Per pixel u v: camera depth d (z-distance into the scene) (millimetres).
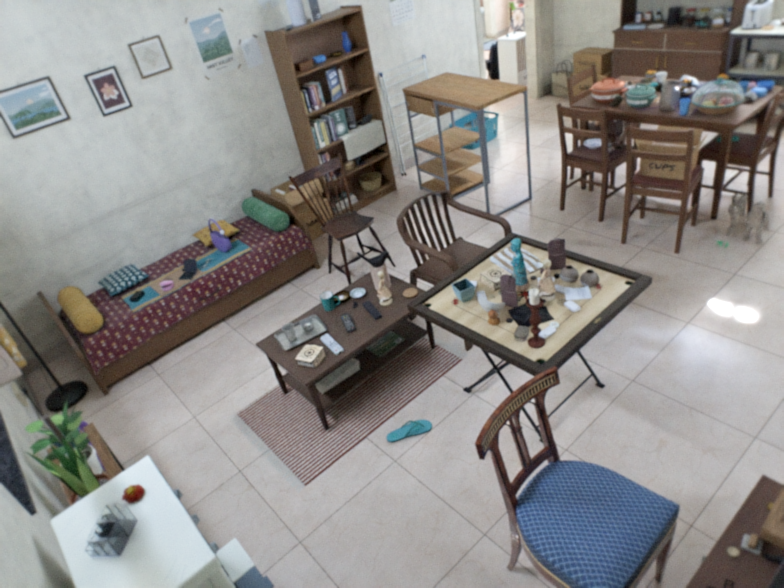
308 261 4587
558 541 1887
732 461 2562
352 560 2522
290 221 4572
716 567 1760
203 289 4032
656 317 3425
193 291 3992
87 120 3917
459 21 5800
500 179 5379
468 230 4709
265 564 2587
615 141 4581
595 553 1829
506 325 2606
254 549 2660
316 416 3284
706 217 4196
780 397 2791
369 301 3360
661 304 3511
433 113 4754
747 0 5166
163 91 4174
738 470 2521
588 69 4766
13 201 3793
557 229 4456
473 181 5307
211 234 4275
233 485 2994
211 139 4530
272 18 4522
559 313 2603
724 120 3737
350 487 2842
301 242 4441
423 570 2423
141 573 1561
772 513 1810
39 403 3898
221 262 4161
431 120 6009
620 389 3024
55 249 4059
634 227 4271
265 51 4576
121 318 3787
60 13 3615
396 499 2735
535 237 4422
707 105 3799
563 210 4677
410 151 5964
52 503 2342
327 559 2549
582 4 6392
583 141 4651
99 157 4044
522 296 2759
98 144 4012
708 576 1743
